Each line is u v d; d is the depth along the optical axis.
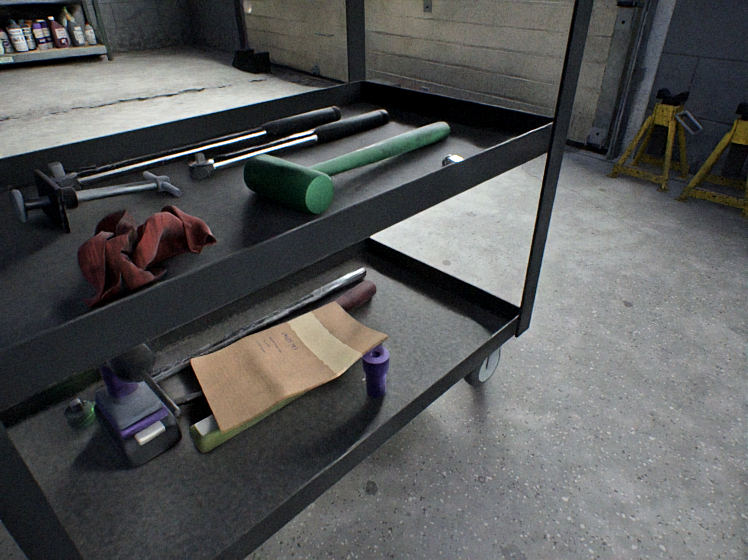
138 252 0.429
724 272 1.336
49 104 3.045
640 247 1.456
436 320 0.950
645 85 1.938
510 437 0.890
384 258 1.139
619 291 1.268
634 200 1.732
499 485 0.810
